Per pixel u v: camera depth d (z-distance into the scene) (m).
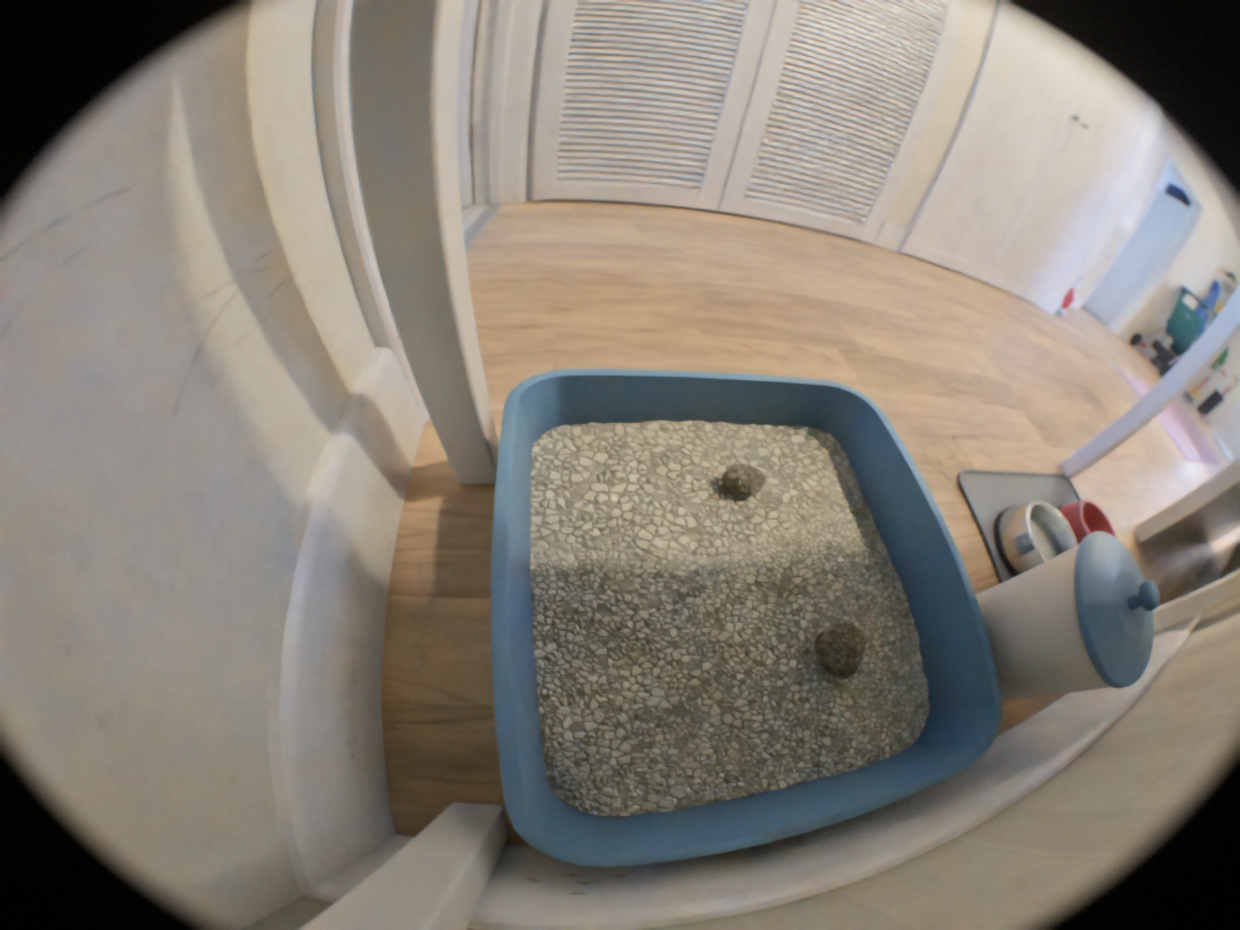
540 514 0.307
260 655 0.142
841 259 0.883
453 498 0.351
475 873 0.101
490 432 0.313
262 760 0.108
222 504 0.136
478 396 0.263
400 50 0.055
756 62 0.494
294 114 0.090
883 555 0.311
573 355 0.484
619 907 0.095
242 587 0.142
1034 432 0.530
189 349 0.106
